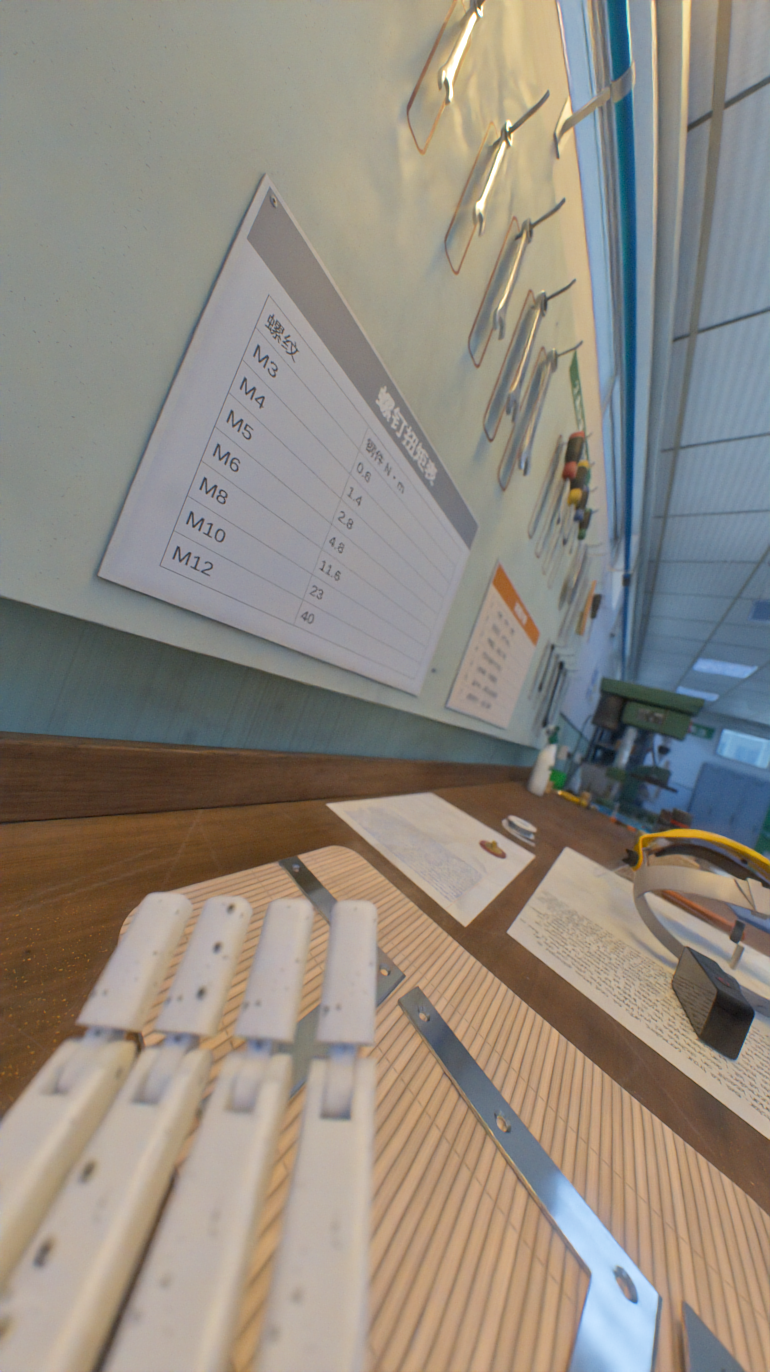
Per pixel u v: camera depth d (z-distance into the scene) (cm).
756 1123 17.0
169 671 26.3
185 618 23.0
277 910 8.8
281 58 18.0
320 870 26.4
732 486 168.8
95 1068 6.3
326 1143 5.3
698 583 258.2
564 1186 11.6
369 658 38.1
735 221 88.1
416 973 19.7
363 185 23.7
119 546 19.0
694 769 599.6
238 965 16.3
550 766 103.5
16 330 14.3
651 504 184.8
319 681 33.8
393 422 31.6
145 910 8.8
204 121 16.6
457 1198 10.6
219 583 23.8
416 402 33.5
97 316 16.1
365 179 23.7
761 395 126.2
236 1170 5.0
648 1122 15.1
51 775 20.9
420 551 39.9
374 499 32.4
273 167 19.4
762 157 75.9
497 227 35.5
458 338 35.6
